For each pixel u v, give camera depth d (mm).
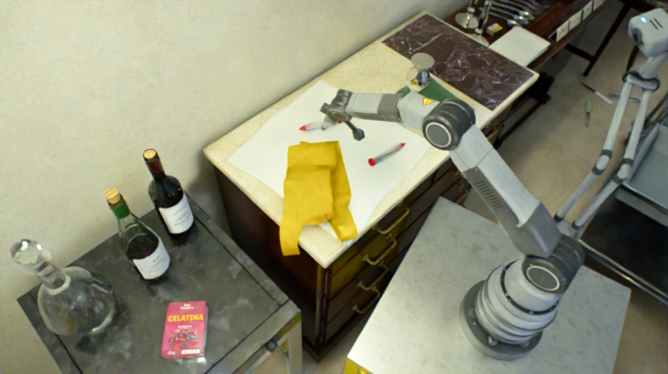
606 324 1230
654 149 1923
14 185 947
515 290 1002
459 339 1191
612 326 1227
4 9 744
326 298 1431
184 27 1015
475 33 1749
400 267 1306
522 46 1722
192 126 1221
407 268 1305
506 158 2494
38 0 772
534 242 898
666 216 1669
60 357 1000
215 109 1246
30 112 878
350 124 1179
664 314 1999
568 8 1948
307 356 1837
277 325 1060
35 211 1023
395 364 1148
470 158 884
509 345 1141
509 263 1080
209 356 1013
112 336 1031
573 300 1267
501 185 886
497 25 1828
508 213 901
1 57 783
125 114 1041
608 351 1187
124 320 1053
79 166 1035
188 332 1012
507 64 1553
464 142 876
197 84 1144
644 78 1078
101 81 948
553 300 963
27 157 930
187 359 1008
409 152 1306
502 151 2523
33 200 1002
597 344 1197
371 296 1847
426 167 1277
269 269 1578
